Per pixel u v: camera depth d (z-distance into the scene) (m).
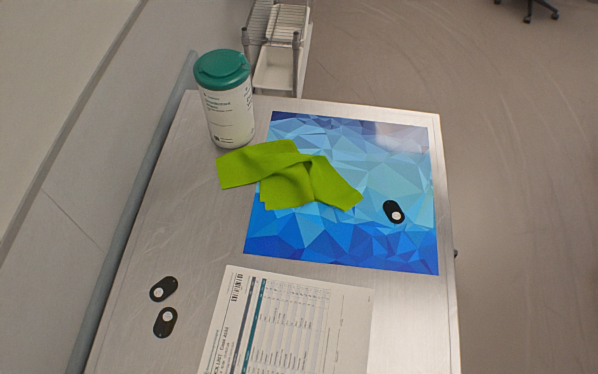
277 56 2.139
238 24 1.672
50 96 0.557
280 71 2.169
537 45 2.683
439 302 0.686
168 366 0.626
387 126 0.904
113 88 0.736
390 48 2.607
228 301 0.686
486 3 2.962
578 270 1.755
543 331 1.605
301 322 0.667
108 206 0.774
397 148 0.870
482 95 2.378
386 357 0.636
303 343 0.648
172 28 0.977
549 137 2.202
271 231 0.759
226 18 1.469
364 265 0.722
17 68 0.481
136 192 0.865
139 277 0.708
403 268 0.719
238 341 0.649
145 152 0.921
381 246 0.743
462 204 1.951
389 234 0.756
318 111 0.929
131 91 0.811
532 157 2.119
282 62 2.170
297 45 1.612
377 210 0.785
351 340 0.650
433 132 0.898
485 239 1.846
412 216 0.778
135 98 0.833
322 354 0.638
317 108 0.934
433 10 2.875
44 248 0.582
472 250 1.816
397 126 0.904
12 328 0.519
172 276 0.706
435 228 0.763
